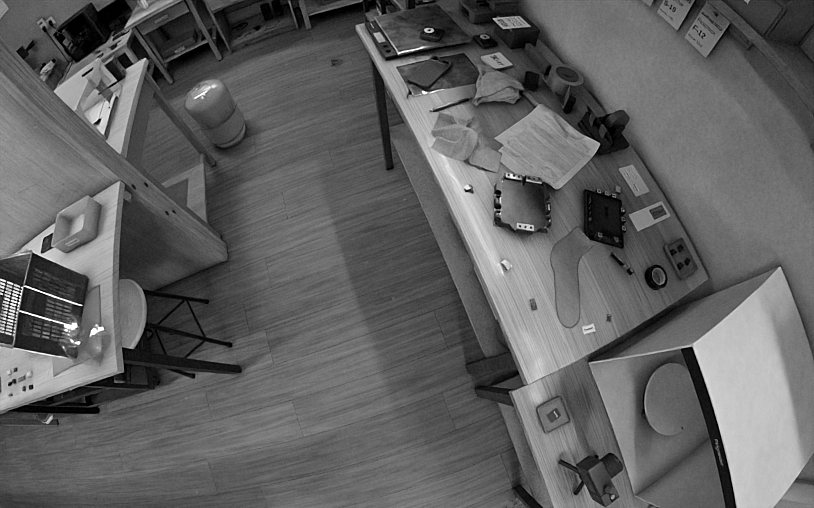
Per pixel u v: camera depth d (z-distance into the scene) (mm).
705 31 425
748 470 311
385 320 1565
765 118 393
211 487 1283
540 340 637
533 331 643
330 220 1753
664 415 652
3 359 663
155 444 1347
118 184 878
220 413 1418
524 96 866
